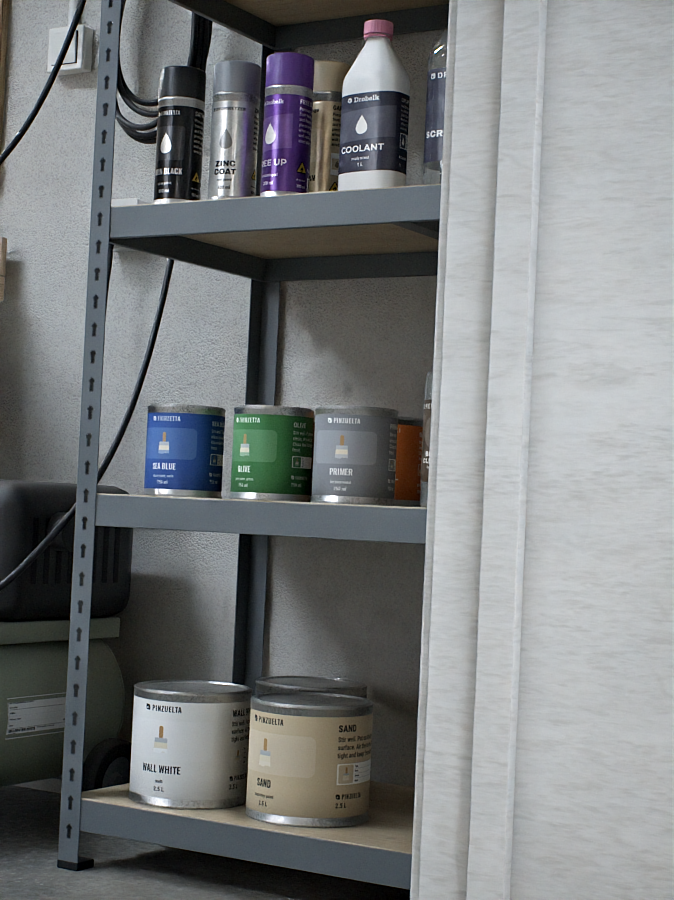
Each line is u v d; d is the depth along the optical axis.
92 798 2.301
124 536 2.696
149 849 2.462
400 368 2.589
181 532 2.790
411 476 2.344
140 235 2.298
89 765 2.554
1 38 3.031
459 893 1.166
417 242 2.465
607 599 1.121
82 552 2.319
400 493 2.333
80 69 2.930
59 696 2.542
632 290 1.123
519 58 1.162
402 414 2.583
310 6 2.598
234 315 2.757
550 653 1.140
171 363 2.819
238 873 2.329
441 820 1.176
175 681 2.405
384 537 2.074
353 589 2.612
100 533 2.644
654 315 1.114
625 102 1.133
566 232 1.150
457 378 1.188
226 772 2.276
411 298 2.586
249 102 2.285
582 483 1.134
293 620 2.666
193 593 2.770
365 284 2.630
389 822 2.224
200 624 2.760
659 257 1.114
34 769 2.550
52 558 2.547
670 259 1.110
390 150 2.159
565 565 1.138
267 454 2.226
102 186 2.334
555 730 1.135
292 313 2.698
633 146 1.128
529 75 1.158
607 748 1.115
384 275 2.585
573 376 1.142
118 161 2.901
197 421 2.295
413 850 1.193
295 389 2.687
